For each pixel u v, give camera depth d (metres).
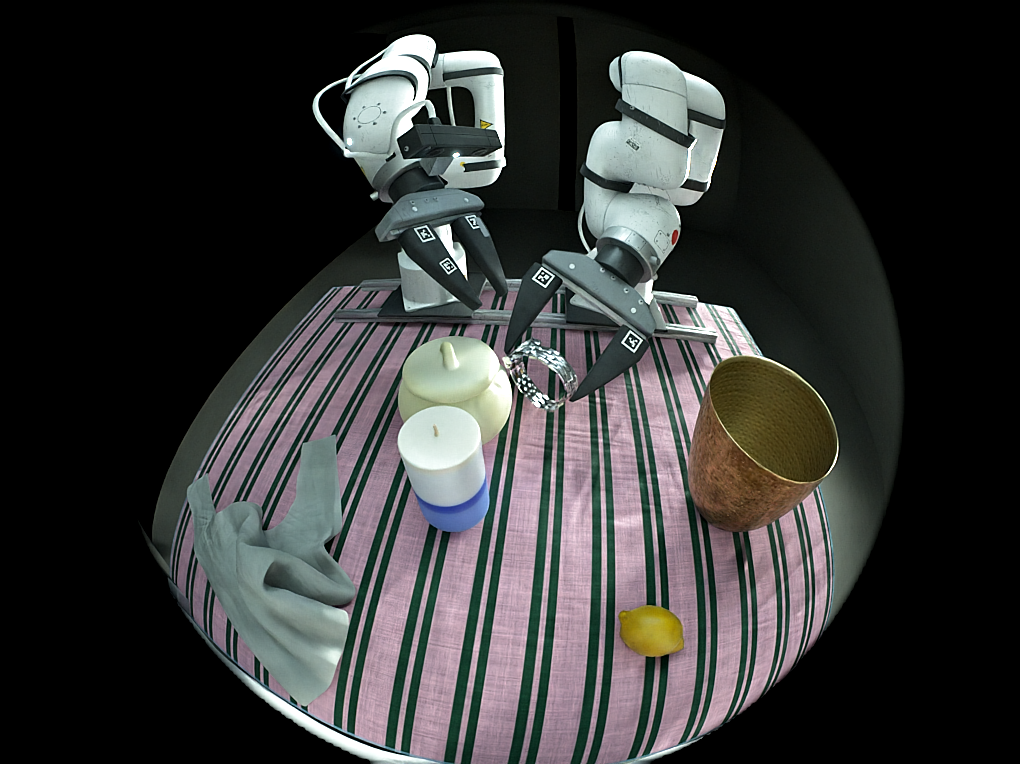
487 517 0.381
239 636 0.227
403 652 0.266
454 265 0.346
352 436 0.463
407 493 0.402
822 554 0.287
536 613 0.301
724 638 0.251
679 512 0.374
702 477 0.314
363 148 0.282
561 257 0.385
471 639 0.281
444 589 0.319
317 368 0.572
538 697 0.234
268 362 0.591
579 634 0.282
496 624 0.293
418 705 0.222
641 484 0.405
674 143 0.293
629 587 0.315
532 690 0.240
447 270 0.338
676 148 0.297
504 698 0.234
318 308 0.729
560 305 0.699
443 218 0.362
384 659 0.257
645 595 0.306
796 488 0.226
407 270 0.611
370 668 0.247
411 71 0.261
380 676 0.242
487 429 0.412
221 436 0.453
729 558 0.322
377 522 0.372
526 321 0.391
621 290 0.380
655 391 0.520
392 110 0.265
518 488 0.408
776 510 0.253
